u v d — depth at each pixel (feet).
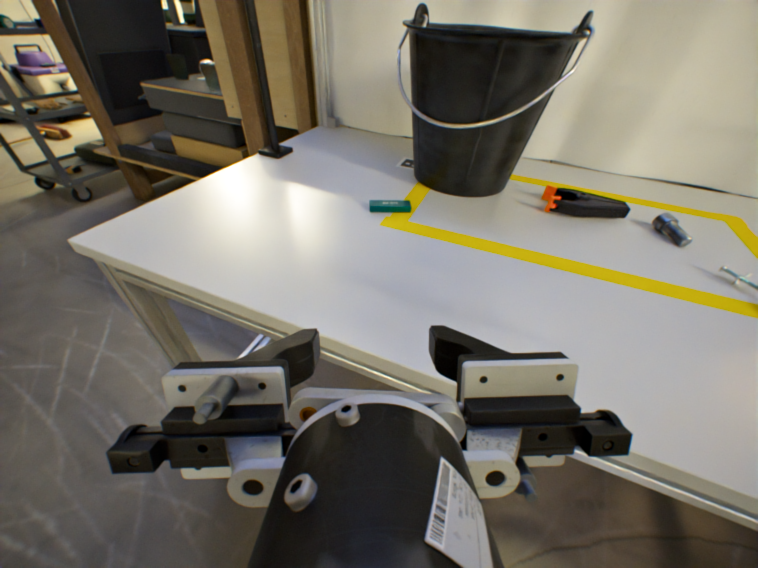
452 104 1.684
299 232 1.648
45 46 10.522
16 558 2.365
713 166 2.332
